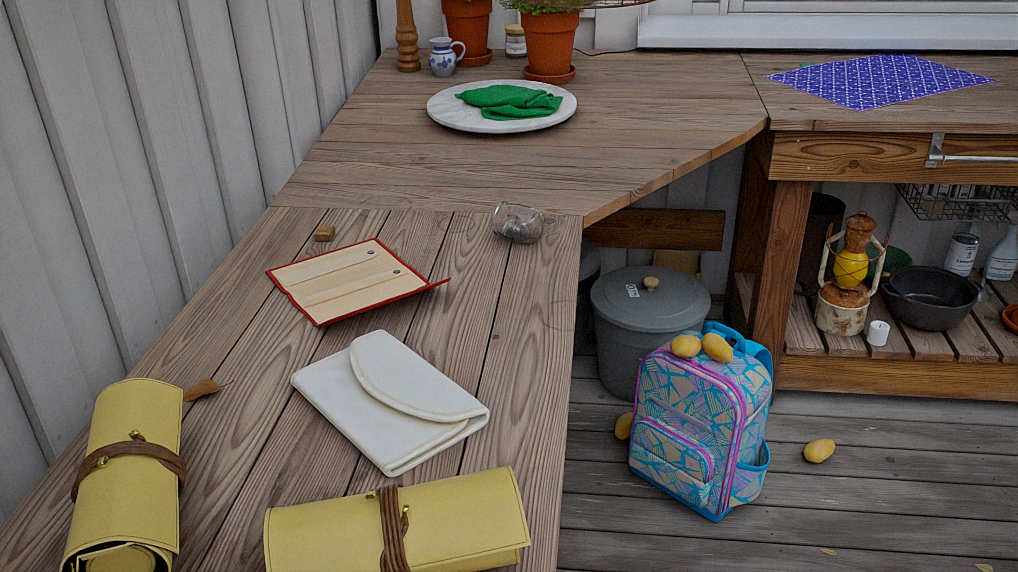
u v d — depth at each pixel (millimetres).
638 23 2380
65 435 1258
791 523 2016
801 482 2134
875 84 2089
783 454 2225
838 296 2279
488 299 1245
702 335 2019
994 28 2299
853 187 2599
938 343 2278
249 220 1890
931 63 2248
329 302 1241
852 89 2064
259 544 843
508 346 1137
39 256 1184
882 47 2301
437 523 754
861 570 1890
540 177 1638
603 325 2340
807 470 2171
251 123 1878
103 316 1380
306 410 1027
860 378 2331
